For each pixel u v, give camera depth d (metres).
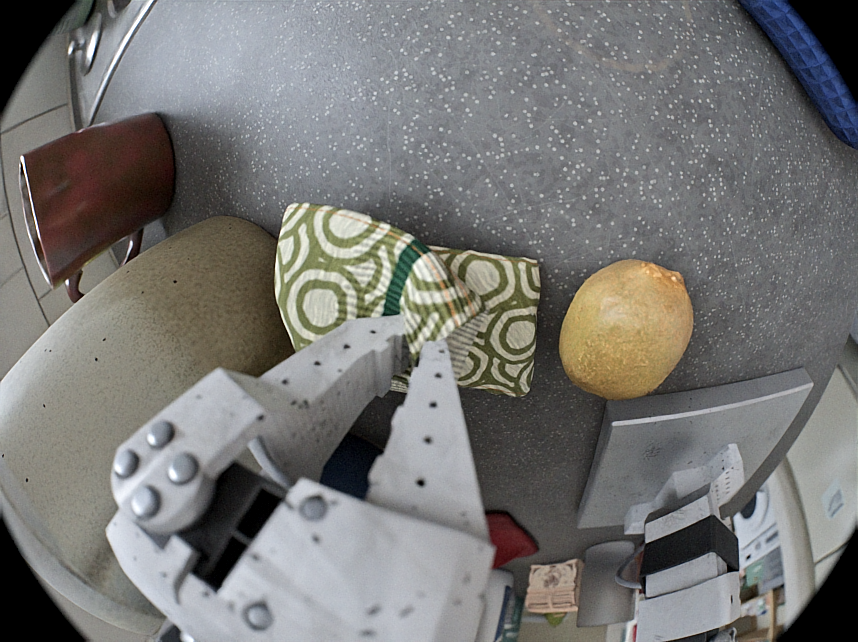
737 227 0.082
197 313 0.092
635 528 0.167
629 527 0.167
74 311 0.061
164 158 0.117
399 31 0.079
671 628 0.058
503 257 0.109
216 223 0.126
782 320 0.090
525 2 0.064
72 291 0.094
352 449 0.193
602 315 0.085
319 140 0.110
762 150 0.060
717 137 0.067
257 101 0.103
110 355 0.061
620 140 0.084
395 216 0.122
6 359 0.071
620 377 0.087
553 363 0.142
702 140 0.071
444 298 0.088
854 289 0.054
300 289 0.096
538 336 0.136
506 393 0.139
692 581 0.071
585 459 0.178
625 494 0.165
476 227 0.116
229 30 0.081
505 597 0.347
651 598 0.083
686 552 0.084
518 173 0.101
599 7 0.057
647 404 0.132
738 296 0.095
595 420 0.157
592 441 0.167
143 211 0.120
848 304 0.060
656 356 0.078
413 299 0.089
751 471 0.129
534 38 0.072
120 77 0.094
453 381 0.076
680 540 0.094
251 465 0.103
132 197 0.106
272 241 0.136
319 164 0.116
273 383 0.066
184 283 0.093
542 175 0.099
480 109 0.091
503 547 0.290
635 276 0.081
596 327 0.087
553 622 0.518
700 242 0.092
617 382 0.088
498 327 0.118
